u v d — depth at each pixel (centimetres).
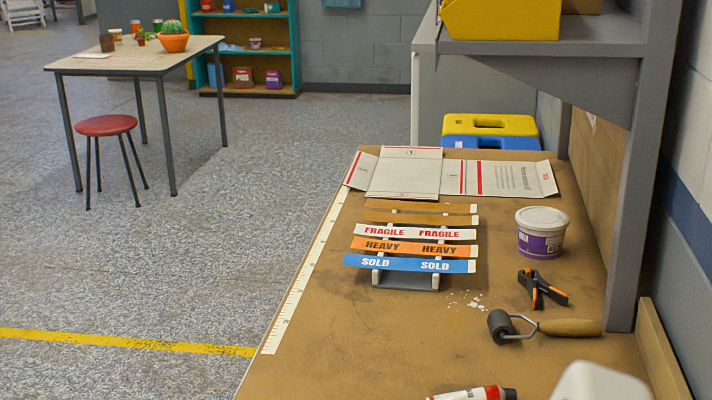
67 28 955.2
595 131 146.3
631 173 102.9
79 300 300.1
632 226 106.0
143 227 366.4
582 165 161.2
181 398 239.8
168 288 308.2
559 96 101.9
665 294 106.4
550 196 165.3
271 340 113.0
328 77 610.8
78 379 250.3
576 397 36.7
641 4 111.3
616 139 124.7
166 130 388.1
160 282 313.2
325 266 135.5
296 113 557.4
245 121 539.4
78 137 509.2
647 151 101.3
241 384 103.1
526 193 166.4
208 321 283.5
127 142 496.8
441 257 131.1
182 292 304.8
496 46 98.9
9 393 243.7
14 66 736.3
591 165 149.2
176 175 435.3
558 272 131.9
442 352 109.3
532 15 97.4
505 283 128.5
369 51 596.5
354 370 105.5
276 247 342.9
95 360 260.5
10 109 581.9
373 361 107.5
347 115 549.9
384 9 581.1
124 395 241.7
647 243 118.4
